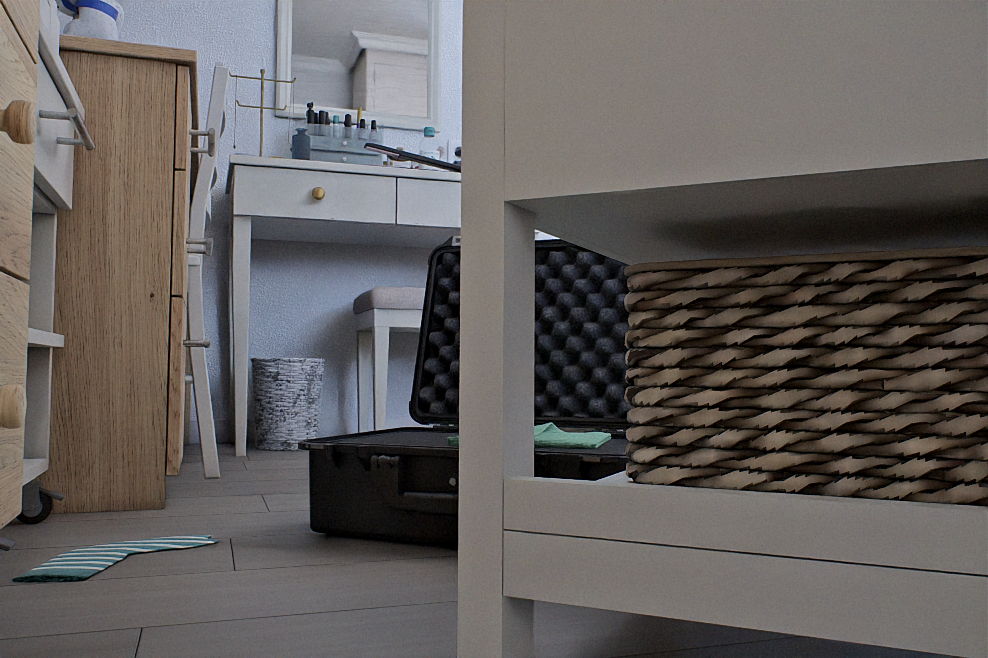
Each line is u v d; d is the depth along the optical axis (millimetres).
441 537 1063
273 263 2606
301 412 2321
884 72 453
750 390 582
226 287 2558
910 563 436
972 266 523
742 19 487
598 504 509
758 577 468
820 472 560
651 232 669
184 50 1388
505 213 549
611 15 522
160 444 1357
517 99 546
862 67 458
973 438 523
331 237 2531
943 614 428
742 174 482
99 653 672
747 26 485
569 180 528
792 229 651
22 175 802
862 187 500
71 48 1336
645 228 650
